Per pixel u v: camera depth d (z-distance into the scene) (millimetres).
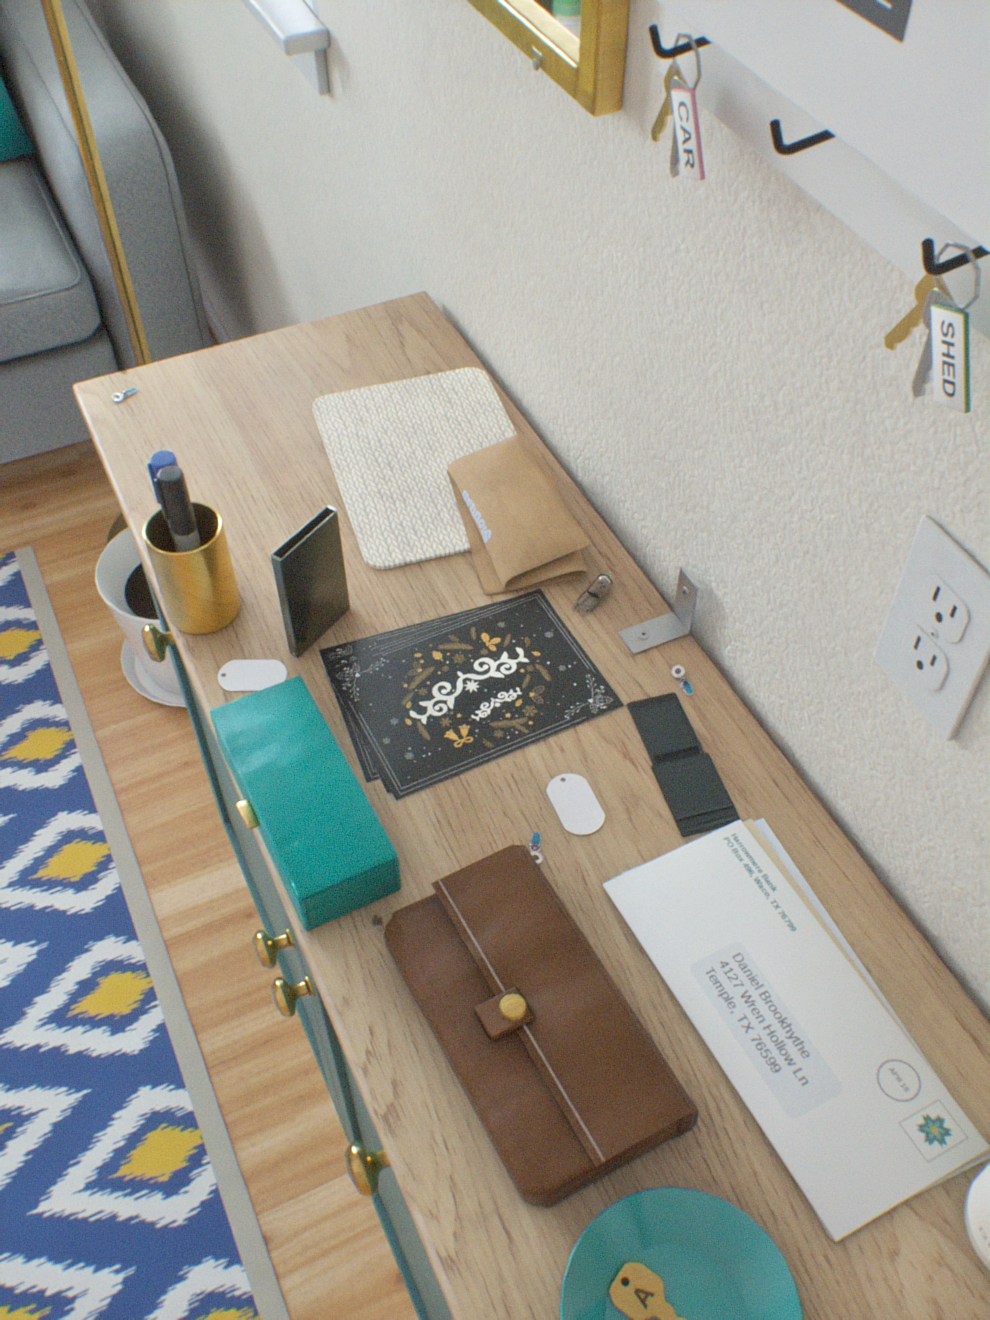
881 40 449
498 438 1076
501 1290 644
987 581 617
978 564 624
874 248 619
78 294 1917
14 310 1887
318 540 871
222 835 1760
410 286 1302
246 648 927
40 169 2259
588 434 1012
